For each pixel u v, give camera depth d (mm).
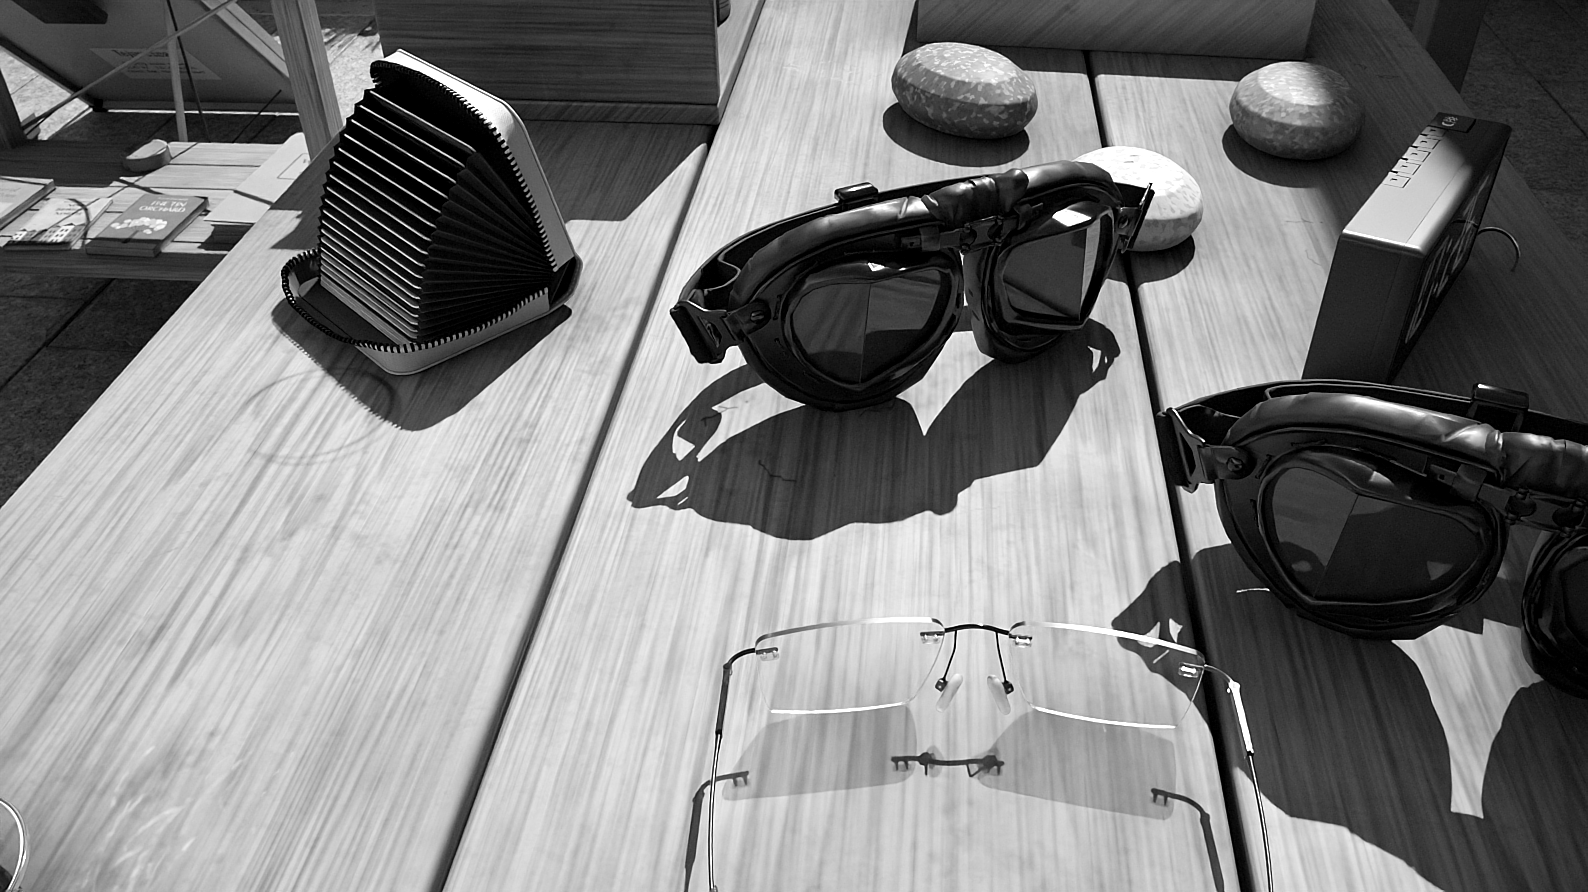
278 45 2418
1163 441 426
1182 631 418
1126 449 494
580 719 393
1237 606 427
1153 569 441
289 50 1585
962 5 810
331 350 557
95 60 2467
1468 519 358
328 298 585
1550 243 614
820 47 826
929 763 378
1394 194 505
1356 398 378
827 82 780
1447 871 346
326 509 473
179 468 494
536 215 542
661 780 375
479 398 527
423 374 541
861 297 466
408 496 478
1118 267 602
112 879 351
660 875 350
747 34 822
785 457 493
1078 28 807
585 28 706
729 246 517
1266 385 436
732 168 690
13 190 1988
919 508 468
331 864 354
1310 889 343
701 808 367
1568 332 553
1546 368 532
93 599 438
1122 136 714
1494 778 370
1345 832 357
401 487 483
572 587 439
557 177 685
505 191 537
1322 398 384
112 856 356
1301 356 541
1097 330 559
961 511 467
